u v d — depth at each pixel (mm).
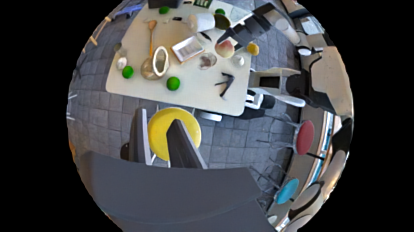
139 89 486
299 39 374
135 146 58
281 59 1545
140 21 435
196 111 1310
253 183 68
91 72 911
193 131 854
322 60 265
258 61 1444
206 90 559
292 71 517
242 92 601
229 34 384
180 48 491
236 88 592
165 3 406
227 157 1438
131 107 1138
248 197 55
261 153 1559
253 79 671
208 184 51
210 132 1363
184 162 80
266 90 603
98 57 918
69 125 740
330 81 232
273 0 1500
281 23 274
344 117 186
